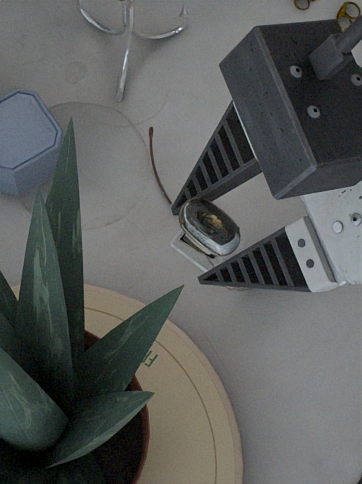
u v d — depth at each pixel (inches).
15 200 35.80
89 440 22.07
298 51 19.48
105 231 35.38
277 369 33.79
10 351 22.18
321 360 33.86
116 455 28.06
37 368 24.72
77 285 26.23
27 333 23.35
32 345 23.76
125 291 34.71
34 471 26.28
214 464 31.81
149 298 34.61
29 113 34.75
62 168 24.69
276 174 19.38
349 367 33.77
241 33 37.69
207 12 37.98
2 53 37.60
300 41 19.60
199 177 25.50
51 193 25.05
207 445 31.99
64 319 21.78
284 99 18.96
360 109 19.53
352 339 34.06
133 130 36.55
